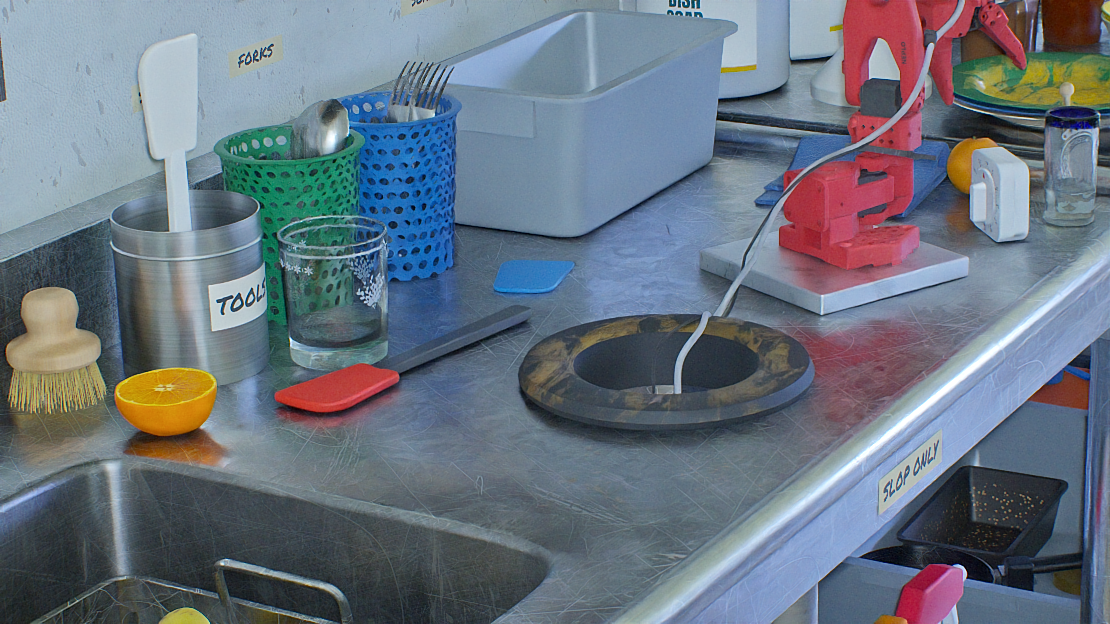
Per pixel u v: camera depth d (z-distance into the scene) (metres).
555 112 2.188
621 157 2.269
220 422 1.848
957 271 2.099
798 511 1.642
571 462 1.758
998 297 2.057
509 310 2.029
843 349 1.953
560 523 1.661
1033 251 2.166
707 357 1.965
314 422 1.842
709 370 1.967
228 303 1.903
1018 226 2.182
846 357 1.937
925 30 2.108
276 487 1.739
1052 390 3.273
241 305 1.912
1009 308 1.971
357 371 1.910
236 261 1.900
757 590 1.630
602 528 1.652
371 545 1.708
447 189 2.145
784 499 1.641
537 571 1.631
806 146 2.401
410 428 1.826
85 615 1.730
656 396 1.826
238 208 1.969
